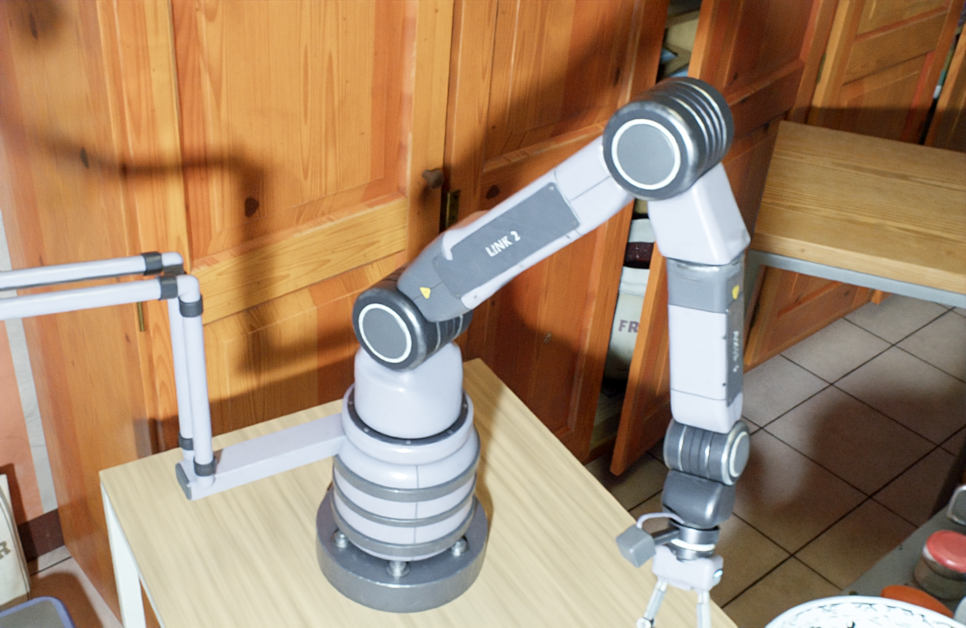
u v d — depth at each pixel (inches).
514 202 37.13
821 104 101.56
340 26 62.27
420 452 44.87
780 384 123.02
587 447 104.09
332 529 50.22
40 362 84.18
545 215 36.46
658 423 105.74
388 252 73.56
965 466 97.46
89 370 74.65
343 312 73.71
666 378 102.59
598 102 80.53
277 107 62.14
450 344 45.72
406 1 64.94
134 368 67.03
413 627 48.00
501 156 76.97
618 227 89.74
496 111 74.38
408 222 73.40
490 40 70.22
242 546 51.53
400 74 67.44
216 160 61.19
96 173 61.15
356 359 45.17
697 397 36.25
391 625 48.04
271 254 66.96
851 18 97.66
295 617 48.19
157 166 58.75
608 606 49.43
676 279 34.69
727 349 35.10
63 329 76.34
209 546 51.45
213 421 71.24
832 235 72.46
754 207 101.11
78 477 86.58
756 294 111.43
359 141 67.34
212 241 64.03
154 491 54.32
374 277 74.30
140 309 63.42
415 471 45.41
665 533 37.18
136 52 54.80
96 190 62.04
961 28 118.26
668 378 102.99
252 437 57.95
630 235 114.29
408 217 73.17
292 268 68.63
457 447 45.89
